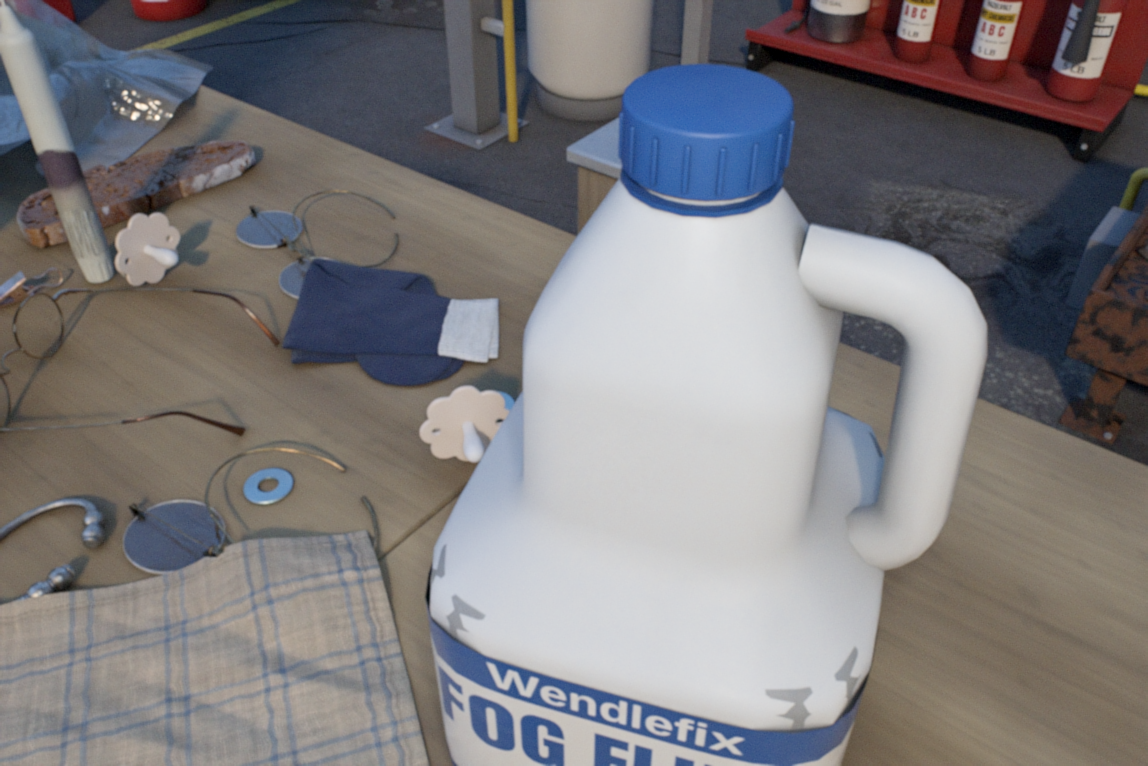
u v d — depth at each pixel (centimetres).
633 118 25.1
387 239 71.7
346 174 79.3
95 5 376.8
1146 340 173.6
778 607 29.9
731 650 29.6
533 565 31.3
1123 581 47.7
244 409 57.5
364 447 55.0
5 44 57.0
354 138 290.5
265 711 42.3
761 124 24.5
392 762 40.5
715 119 24.7
